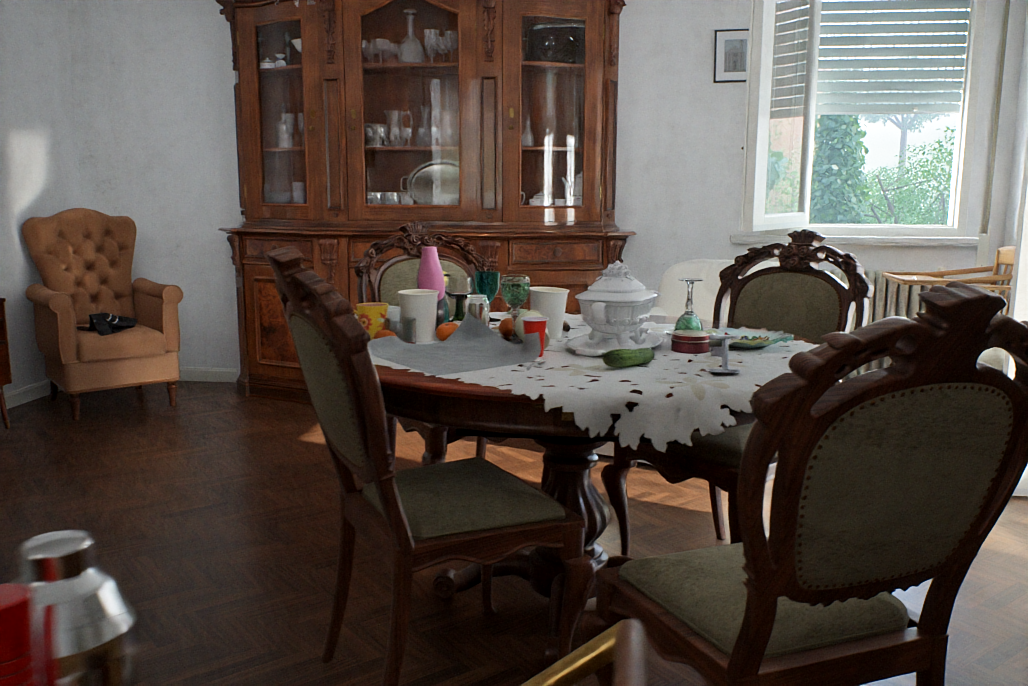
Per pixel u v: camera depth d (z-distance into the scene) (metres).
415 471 2.243
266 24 4.887
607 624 1.784
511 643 2.416
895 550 1.389
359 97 4.772
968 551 1.479
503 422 1.984
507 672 2.271
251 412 4.881
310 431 4.506
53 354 4.742
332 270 4.865
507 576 2.833
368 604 2.638
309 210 4.918
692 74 4.982
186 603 2.640
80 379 4.651
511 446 4.260
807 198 4.943
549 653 2.256
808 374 1.196
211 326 5.602
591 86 4.765
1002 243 4.929
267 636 2.448
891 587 1.443
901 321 1.210
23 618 0.489
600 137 4.801
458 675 2.256
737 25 4.908
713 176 5.062
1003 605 2.650
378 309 2.481
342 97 4.774
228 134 5.376
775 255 2.933
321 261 4.874
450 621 2.537
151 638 2.434
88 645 0.554
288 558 2.963
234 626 2.503
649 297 2.358
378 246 3.283
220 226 5.482
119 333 4.783
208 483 3.709
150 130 5.433
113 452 4.136
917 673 1.587
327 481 3.741
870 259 5.031
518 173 4.736
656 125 5.053
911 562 1.423
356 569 2.880
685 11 4.929
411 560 1.933
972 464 1.370
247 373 5.246
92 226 5.125
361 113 4.779
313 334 1.884
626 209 5.155
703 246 5.136
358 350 1.746
